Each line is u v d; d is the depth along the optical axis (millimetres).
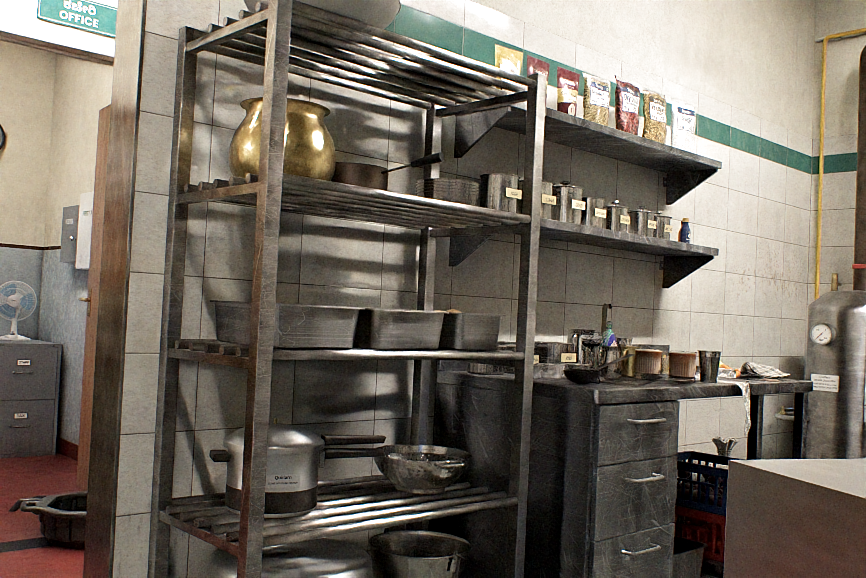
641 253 3615
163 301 2143
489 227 2520
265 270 1818
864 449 3931
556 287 3237
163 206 2177
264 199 1821
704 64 3956
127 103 2157
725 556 1237
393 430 2702
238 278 2325
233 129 2309
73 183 5736
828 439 4018
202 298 2253
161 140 2171
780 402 4499
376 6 2083
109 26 3682
